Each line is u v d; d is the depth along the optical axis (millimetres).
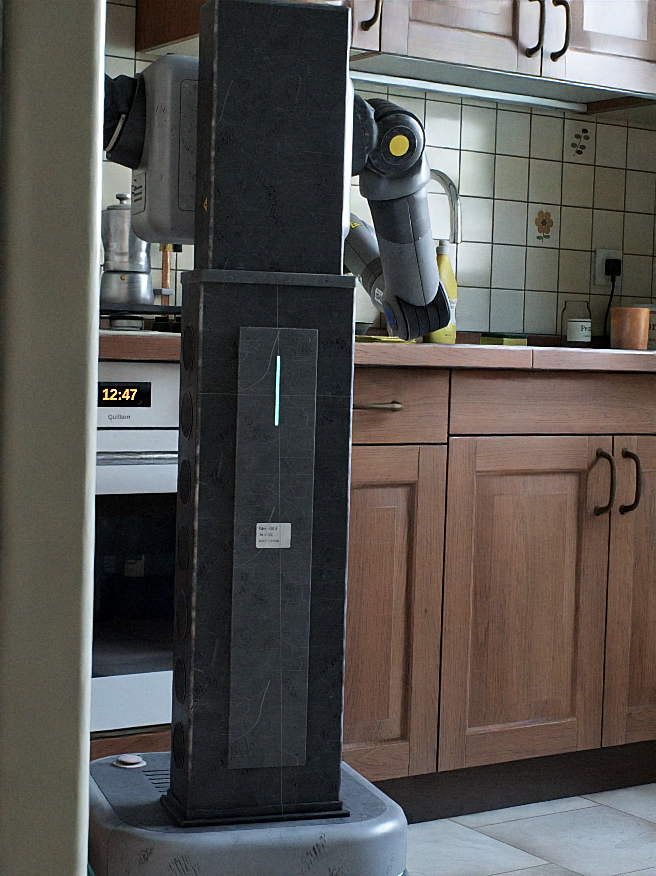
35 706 790
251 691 2112
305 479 2117
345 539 2141
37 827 795
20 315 775
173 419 2602
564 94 3625
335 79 2115
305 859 2085
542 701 3078
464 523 2944
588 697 3140
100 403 2529
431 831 2963
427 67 3333
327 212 2122
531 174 3720
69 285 787
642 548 3202
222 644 2098
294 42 2095
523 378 3000
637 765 3315
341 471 2134
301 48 2098
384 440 2834
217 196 2076
